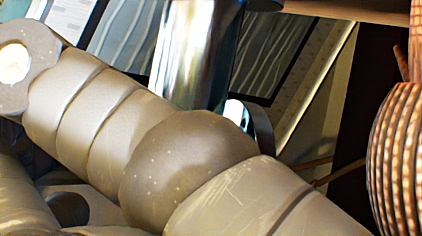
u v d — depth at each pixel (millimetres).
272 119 807
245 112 184
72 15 462
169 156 80
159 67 177
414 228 86
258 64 702
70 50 94
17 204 88
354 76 933
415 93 91
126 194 83
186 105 173
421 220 84
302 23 724
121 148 84
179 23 173
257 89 732
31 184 99
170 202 79
